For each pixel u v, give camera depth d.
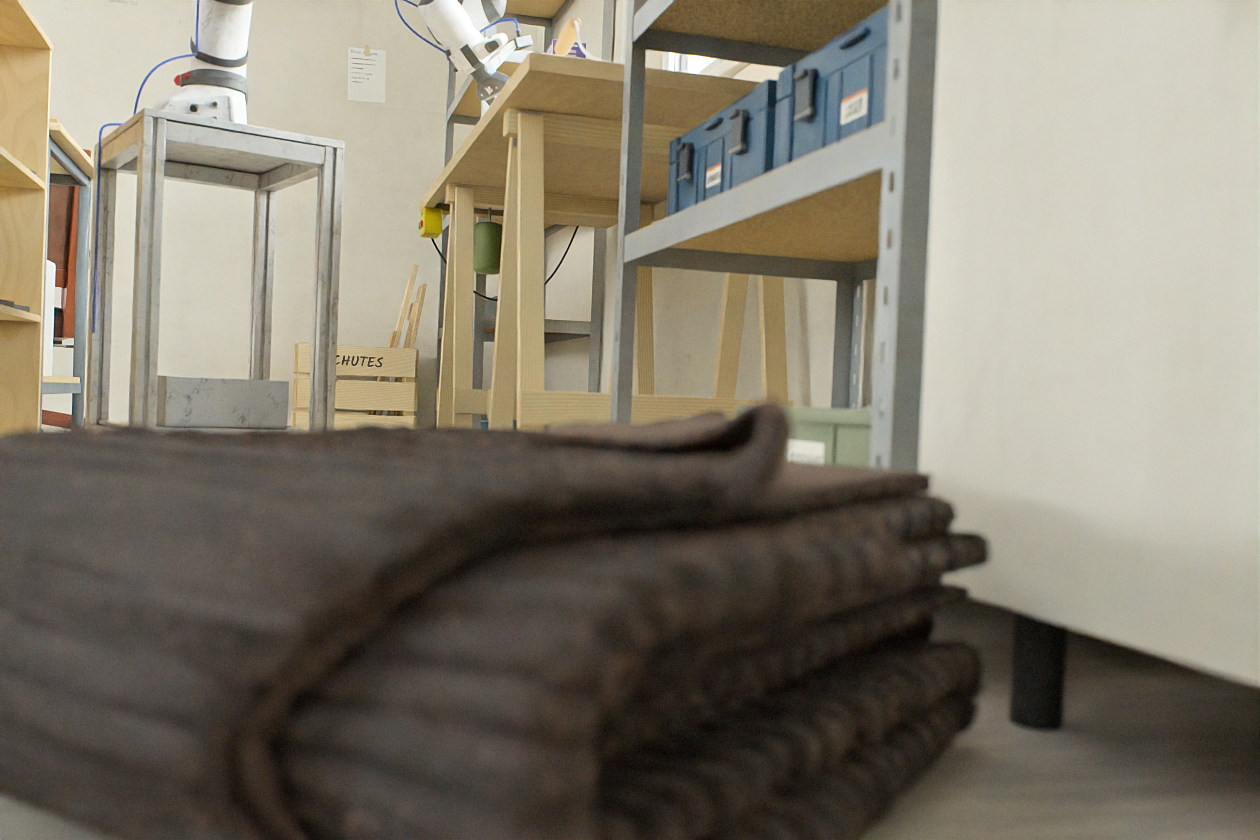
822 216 1.506
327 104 4.549
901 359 0.994
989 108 0.842
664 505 0.497
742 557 0.426
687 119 2.143
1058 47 0.767
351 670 0.426
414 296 4.672
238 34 2.367
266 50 4.475
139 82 4.346
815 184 1.158
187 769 0.432
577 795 0.366
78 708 0.473
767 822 0.517
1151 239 0.678
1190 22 0.653
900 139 0.994
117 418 4.361
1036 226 0.784
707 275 2.735
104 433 0.665
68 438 0.625
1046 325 0.770
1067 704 0.956
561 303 4.194
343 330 4.595
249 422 2.317
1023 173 0.800
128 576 0.475
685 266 1.880
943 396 0.889
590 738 0.413
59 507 0.540
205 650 0.434
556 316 4.265
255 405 2.323
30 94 2.639
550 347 4.345
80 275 3.346
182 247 4.409
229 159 2.493
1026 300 0.792
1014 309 0.805
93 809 0.513
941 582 0.820
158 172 2.127
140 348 2.121
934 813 0.683
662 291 3.062
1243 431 0.608
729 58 1.890
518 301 2.043
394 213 4.638
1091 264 0.729
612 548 0.450
